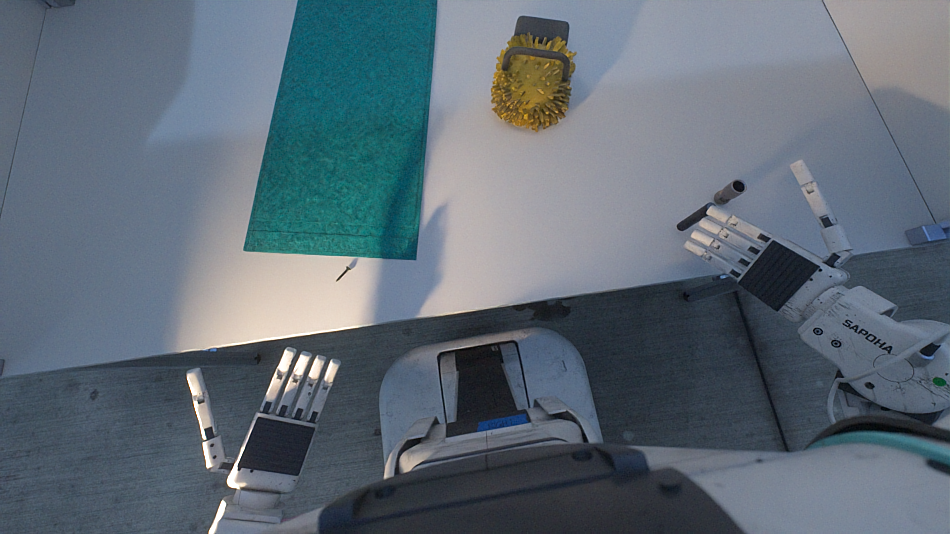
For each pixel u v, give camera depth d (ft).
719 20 2.418
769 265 1.528
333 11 2.462
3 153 2.163
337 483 3.790
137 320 1.936
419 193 2.098
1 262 2.031
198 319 1.934
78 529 3.708
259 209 2.084
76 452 3.898
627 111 2.241
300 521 0.447
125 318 1.940
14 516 3.746
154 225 2.079
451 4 2.482
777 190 2.089
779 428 3.892
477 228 2.050
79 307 1.959
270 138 2.206
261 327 1.918
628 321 4.194
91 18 2.488
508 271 1.982
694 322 4.181
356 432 3.917
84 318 1.942
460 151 2.181
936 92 1.949
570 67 2.187
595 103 2.259
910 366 1.092
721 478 0.338
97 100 2.310
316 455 3.862
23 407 4.026
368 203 2.085
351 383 4.050
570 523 0.289
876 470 0.310
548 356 2.905
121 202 2.120
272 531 0.421
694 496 0.296
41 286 1.992
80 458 3.882
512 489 0.357
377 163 2.153
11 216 2.105
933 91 1.960
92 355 1.891
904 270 4.312
